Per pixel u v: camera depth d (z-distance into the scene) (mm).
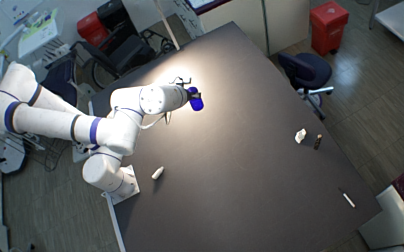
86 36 2956
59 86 2461
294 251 1095
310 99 2236
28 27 2278
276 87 1534
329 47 2474
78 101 2407
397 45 2396
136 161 1539
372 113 2138
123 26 3110
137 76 1890
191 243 1233
